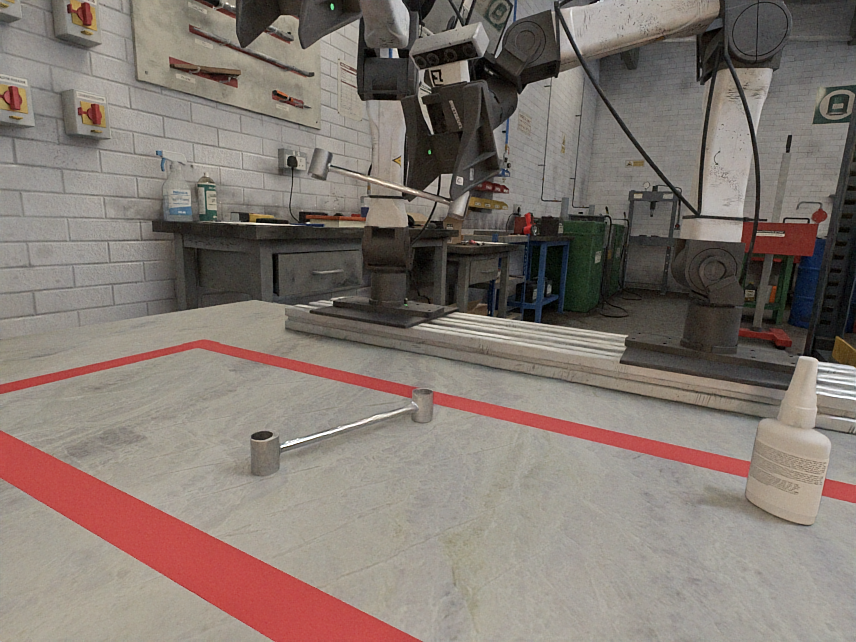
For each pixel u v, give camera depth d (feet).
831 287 11.645
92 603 0.808
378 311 2.695
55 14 4.556
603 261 19.130
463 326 2.511
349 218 6.131
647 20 1.799
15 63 4.394
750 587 0.906
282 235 5.031
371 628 0.780
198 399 1.711
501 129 14.524
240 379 1.937
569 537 1.031
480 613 0.820
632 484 1.258
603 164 25.502
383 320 2.468
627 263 25.677
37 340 2.380
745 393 1.768
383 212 2.527
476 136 1.755
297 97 7.295
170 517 1.042
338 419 1.589
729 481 1.293
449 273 9.788
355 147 8.715
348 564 0.923
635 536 1.044
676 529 1.074
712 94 1.748
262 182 6.999
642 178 24.685
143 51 5.288
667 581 0.913
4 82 4.160
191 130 5.950
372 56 2.421
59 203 4.834
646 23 1.802
